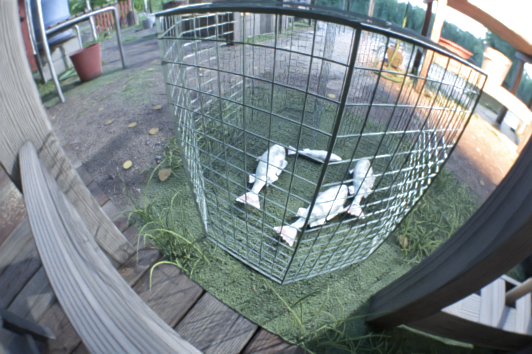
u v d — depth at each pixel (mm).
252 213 493
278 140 691
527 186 76
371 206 511
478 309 156
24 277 273
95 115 827
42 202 97
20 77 116
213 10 130
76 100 1001
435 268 192
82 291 66
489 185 570
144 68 1294
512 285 157
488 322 131
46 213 92
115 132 722
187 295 348
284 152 608
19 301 220
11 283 241
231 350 280
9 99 112
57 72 1625
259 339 297
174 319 311
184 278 373
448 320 175
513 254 83
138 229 442
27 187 104
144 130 727
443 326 189
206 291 361
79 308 59
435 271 188
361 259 406
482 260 111
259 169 552
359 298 345
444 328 190
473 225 149
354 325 307
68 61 1696
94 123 781
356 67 109
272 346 287
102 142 676
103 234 310
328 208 468
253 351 280
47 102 1060
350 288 362
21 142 144
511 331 93
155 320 130
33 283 274
